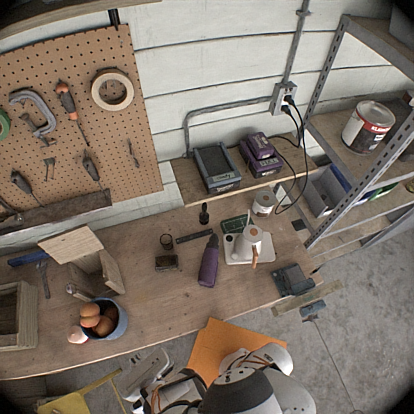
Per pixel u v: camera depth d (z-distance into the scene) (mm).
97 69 601
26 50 498
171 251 1199
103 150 828
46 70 555
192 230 1261
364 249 2157
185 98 793
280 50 746
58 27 506
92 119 717
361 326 1799
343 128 1004
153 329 1008
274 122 1023
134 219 1300
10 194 838
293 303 948
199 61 701
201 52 679
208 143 1003
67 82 600
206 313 1046
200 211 1323
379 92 1073
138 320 1027
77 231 817
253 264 1050
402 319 1810
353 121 863
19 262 1119
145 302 1068
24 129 660
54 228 1137
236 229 1262
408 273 2022
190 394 481
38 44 499
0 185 788
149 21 567
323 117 1040
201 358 924
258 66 774
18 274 1119
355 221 1241
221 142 968
